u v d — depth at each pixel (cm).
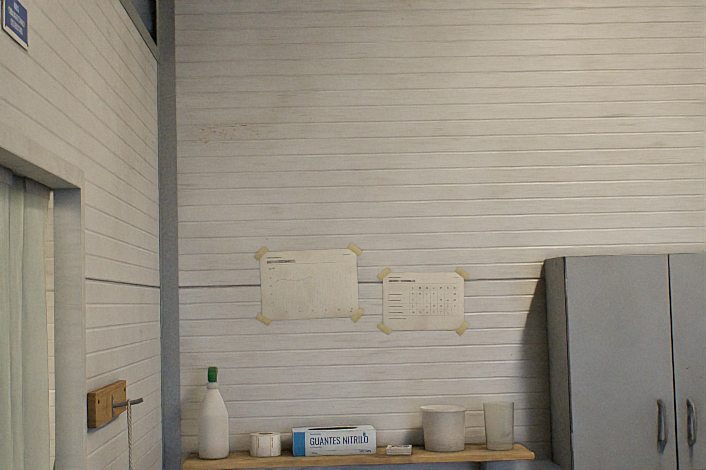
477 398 347.7
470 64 354.9
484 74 354.9
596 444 320.2
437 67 354.4
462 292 349.6
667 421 317.0
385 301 348.5
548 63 355.9
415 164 352.0
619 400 321.5
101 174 246.6
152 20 351.7
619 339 322.6
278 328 346.7
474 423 347.1
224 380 344.9
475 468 346.2
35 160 185.1
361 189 350.7
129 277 282.6
